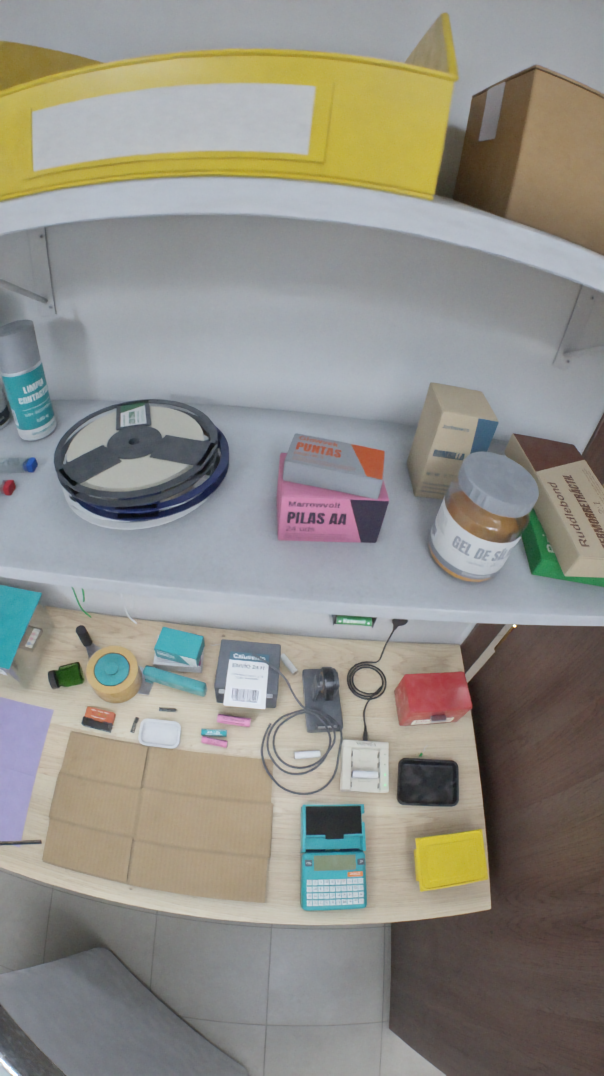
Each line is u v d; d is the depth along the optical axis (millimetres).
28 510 415
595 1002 293
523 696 780
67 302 461
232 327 495
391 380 539
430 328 483
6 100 124
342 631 967
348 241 414
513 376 517
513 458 497
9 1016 350
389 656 963
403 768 787
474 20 202
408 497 479
